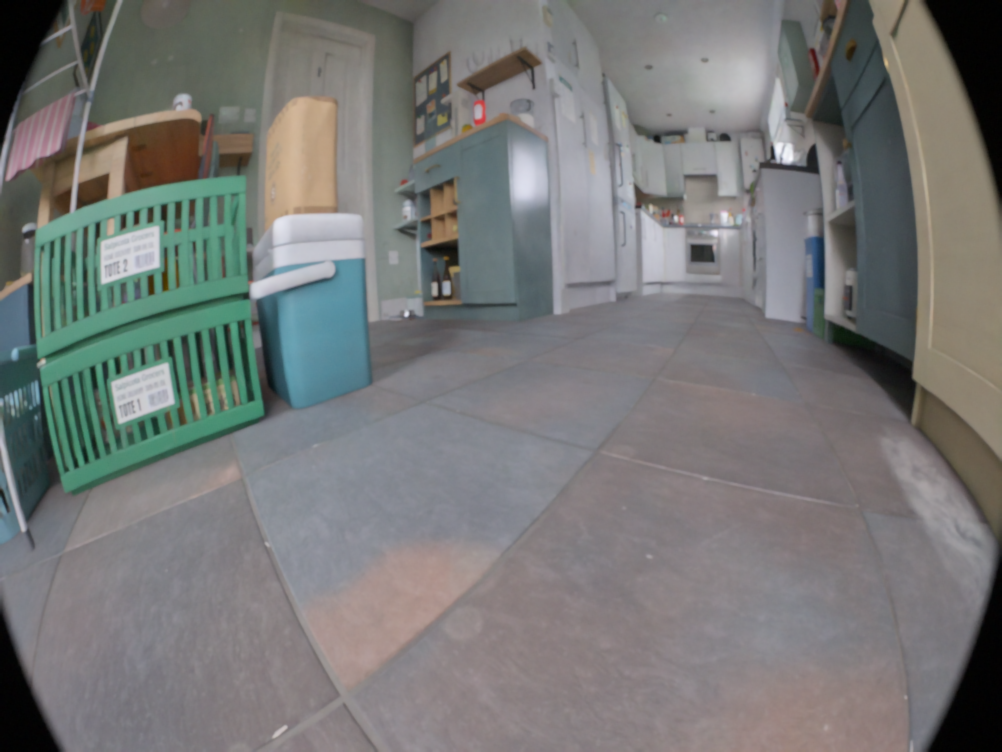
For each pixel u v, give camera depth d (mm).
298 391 600
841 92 401
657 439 406
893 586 85
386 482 359
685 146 4235
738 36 1791
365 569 236
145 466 342
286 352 580
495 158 1536
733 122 3513
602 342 1052
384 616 195
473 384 701
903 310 300
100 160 313
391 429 500
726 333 1151
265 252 594
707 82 2786
